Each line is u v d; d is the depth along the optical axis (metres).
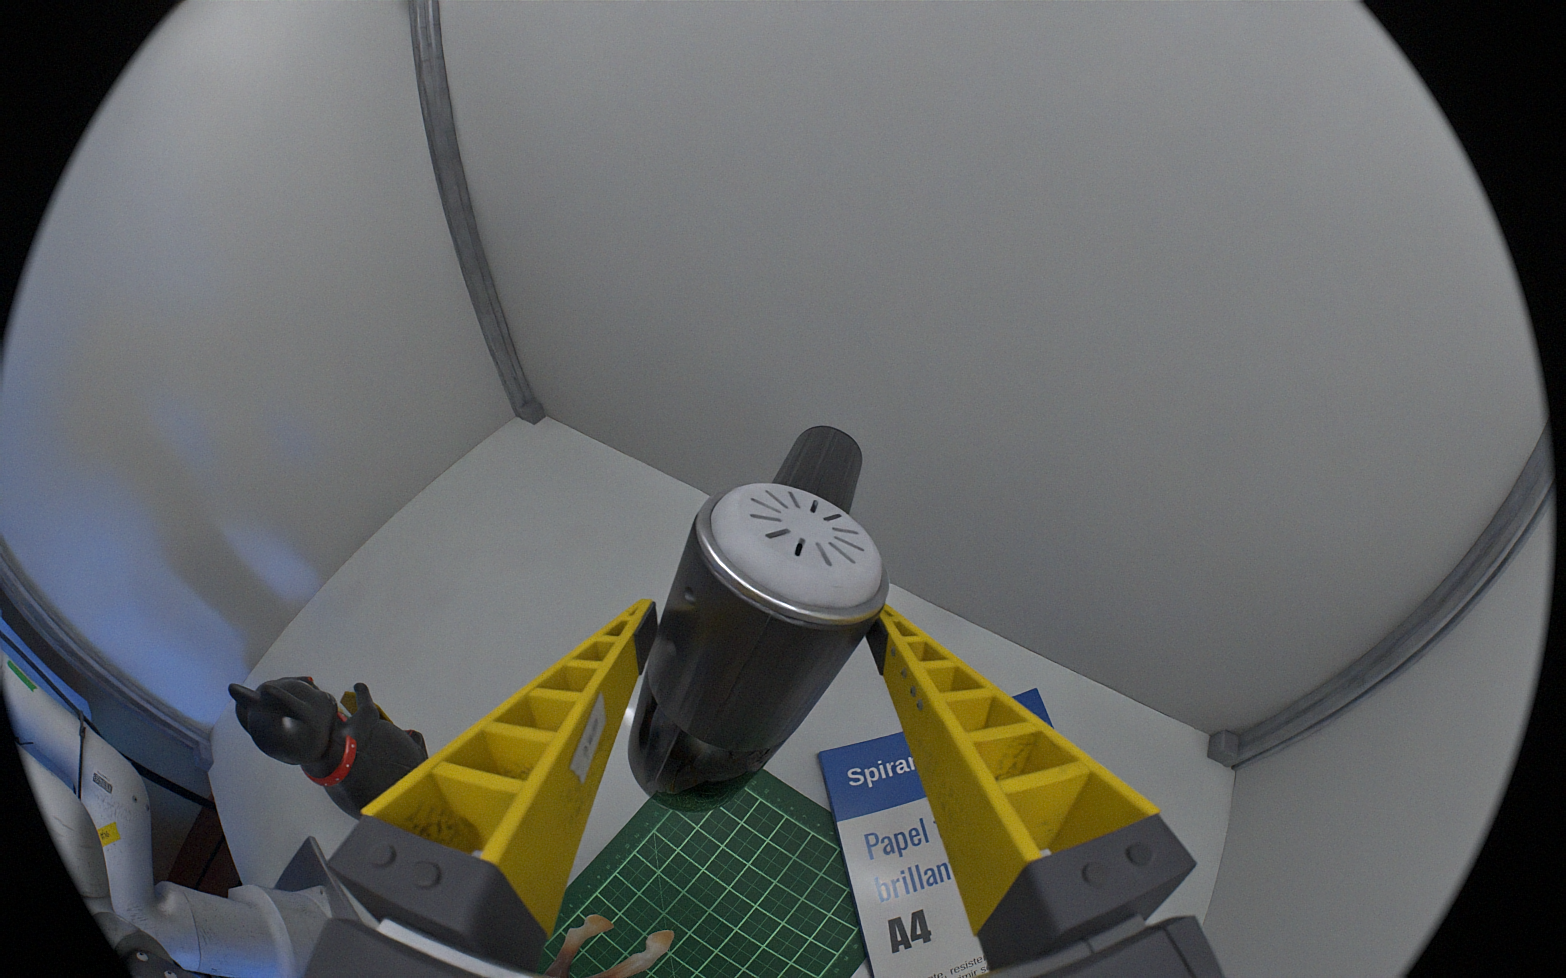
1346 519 0.127
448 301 0.479
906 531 0.397
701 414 0.450
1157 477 0.223
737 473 0.483
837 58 0.164
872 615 0.116
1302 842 0.118
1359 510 0.116
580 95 0.246
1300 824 0.133
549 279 0.434
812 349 0.325
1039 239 0.185
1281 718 0.217
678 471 0.549
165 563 0.195
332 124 0.203
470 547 0.493
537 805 0.055
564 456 0.600
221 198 0.132
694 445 0.493
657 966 0.223
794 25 0.156
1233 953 0.105
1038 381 0.241
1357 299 0.069
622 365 0.468
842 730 0.361
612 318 0.424
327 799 0.262
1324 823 0.105
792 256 0.279
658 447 0.538
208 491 0.249
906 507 0.378
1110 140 0.125
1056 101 0.127
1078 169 0.146
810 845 0.295
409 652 0.394
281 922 0.107
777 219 0.263
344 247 0.311
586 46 0.207
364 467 0.463
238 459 0.282
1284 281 0.103
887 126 0.184
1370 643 0.126
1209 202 0.111
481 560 0.480
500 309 0.534
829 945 0.237
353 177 0.270
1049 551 0.316
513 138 0.307
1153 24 0.062
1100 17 0.077
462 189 0.388
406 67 0.228
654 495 0.547
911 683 0.097
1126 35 0.077
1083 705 0.355
